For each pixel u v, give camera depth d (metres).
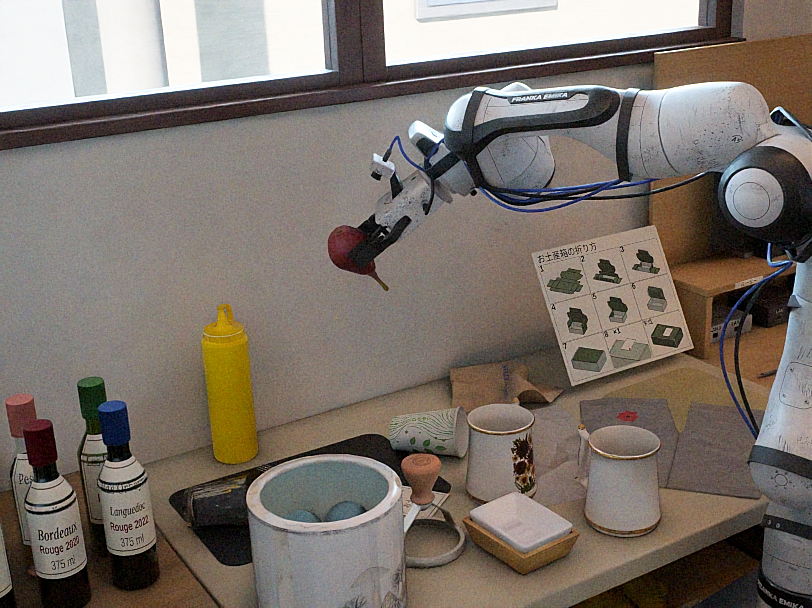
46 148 1.517
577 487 1.590
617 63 2.002
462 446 1.714
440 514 1.535
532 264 2.038
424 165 1.615
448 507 1.552
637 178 2.121
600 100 1.358
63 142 1.527
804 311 1.277
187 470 1.690
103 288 1.614
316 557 1.221
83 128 1.525
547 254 1.909
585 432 1.523
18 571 1.404
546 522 1.433
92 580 1.378
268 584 1.265
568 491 1.580
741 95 1.280
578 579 1.371
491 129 1.433
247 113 1.647
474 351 2.020
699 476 1.602
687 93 1.318
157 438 1.726
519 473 1.528
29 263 1.547
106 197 1.580
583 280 1.932
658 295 2.001
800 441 1.262
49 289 1.572
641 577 1.951
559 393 1.895
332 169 1.763
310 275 1.794
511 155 1.477
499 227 1.974
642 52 2.027
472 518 1.439
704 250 2.209
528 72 1.902
